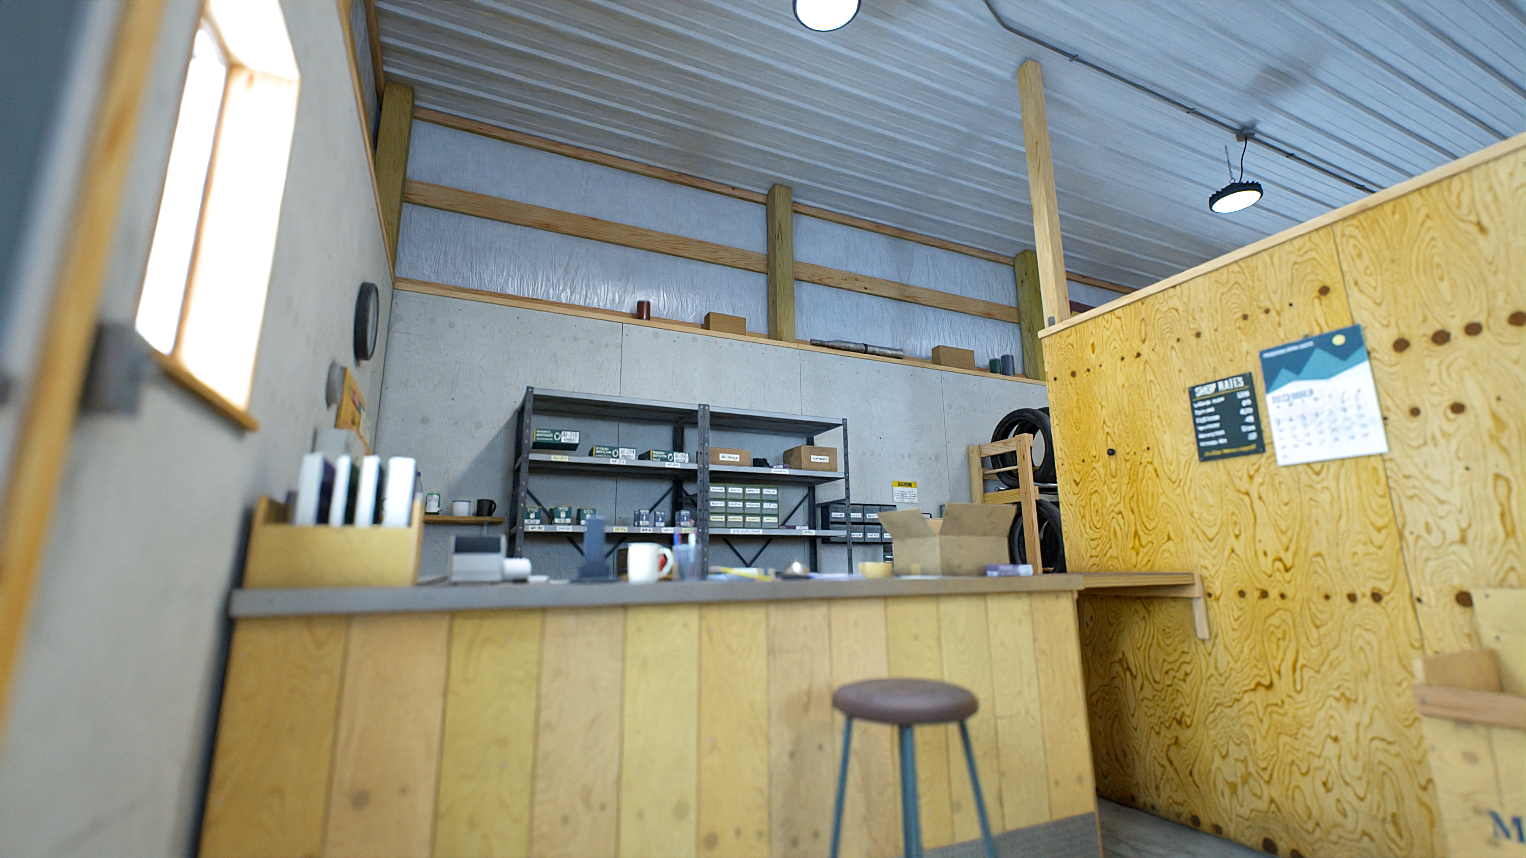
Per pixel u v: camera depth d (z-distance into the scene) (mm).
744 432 4154
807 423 4042
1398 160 4486
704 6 3205
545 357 3714
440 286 3702
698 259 4464
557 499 3586
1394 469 2001
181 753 1120
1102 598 2856
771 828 1639
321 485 1433
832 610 1834
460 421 3456
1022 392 5293
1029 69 3520
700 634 1662
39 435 636
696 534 1837
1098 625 2863
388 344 3383
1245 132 4115
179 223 1271
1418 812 1890
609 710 1533
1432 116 4046
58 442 667
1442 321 1930
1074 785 2075
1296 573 2210
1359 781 2015
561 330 3784
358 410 2564
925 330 5219
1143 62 3588
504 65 3565
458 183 3883
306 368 1746
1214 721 2405
